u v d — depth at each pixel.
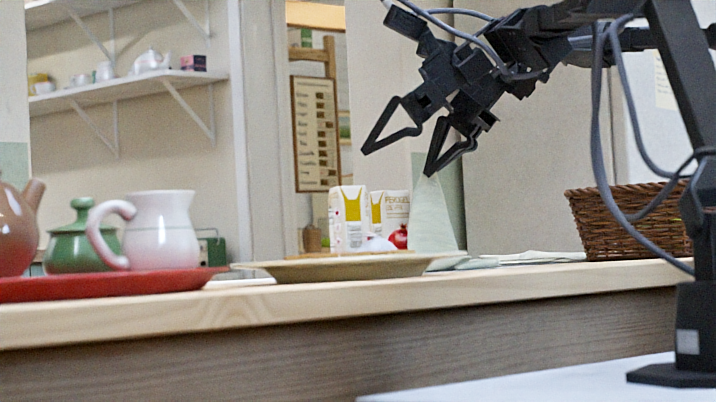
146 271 1.161
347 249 1.648
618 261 1.822
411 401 1.174
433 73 1.689
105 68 6.107
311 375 1.217
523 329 1.437
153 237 1.270
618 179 4.323
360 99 4.728
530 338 1.444
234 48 5.954
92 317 1.032
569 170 4.443
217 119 6.054
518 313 1.433
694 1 4.646
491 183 4.649
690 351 1.193
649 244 1.324
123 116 6.488
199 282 1.261
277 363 1.190
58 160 6.831
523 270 1.479
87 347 1.052
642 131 4.363
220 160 6.043
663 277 1.597
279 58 6.065
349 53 4.759
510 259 2.060
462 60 1.670
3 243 1.156
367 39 4.704
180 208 1.289
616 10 1.407
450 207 4.729
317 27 7.715
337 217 1.652
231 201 5.999
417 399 1.180
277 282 1.444
